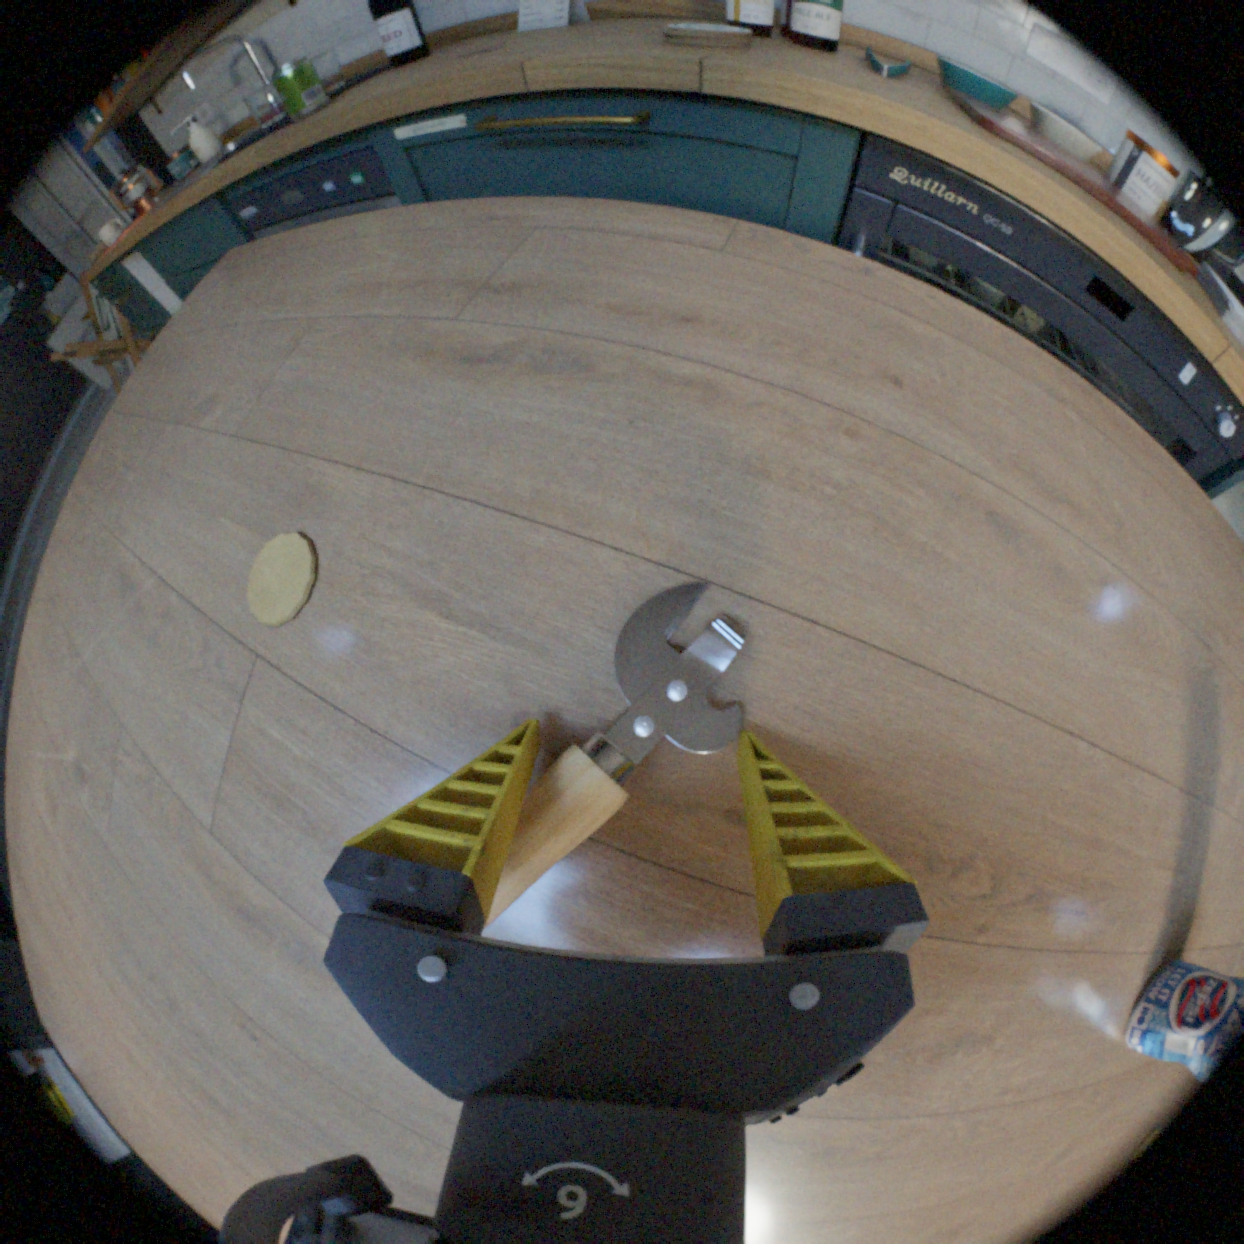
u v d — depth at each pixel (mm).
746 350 207
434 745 177
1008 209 201
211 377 257
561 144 334
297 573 195
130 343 1102
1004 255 254
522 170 380
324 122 272
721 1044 58
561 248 239
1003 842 146
